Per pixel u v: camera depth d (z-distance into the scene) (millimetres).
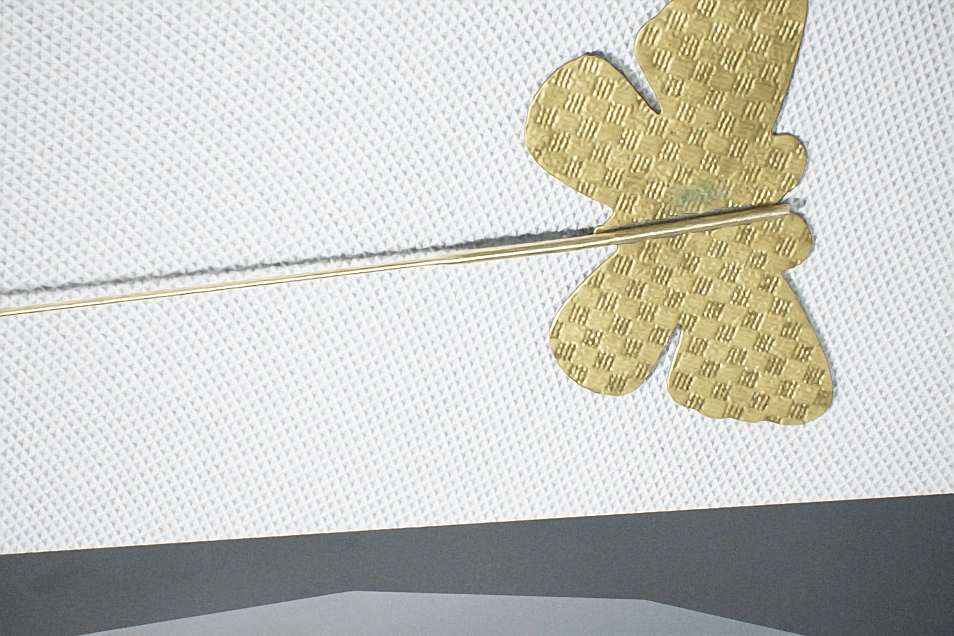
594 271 346
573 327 349
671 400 357
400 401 354
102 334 346
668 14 331
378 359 351
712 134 339
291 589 117
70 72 329
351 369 351
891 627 106
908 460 366
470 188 341
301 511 361
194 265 343
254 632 63
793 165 343
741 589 112
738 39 334
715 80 336
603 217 344
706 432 360
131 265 342
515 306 349
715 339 353
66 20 326
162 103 332
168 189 337
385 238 343
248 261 343
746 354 354
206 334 347
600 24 332
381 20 329
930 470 367
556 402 356
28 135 332
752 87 337
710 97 337
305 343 349
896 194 346
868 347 357
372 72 332
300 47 330
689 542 120
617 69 334
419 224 343
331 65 332
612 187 341
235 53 330
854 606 109
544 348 352
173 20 327
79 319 345
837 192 346
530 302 349
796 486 366
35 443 352
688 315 351
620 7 331
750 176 343
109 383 349
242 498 359
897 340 357
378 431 356
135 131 333
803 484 366
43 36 327
